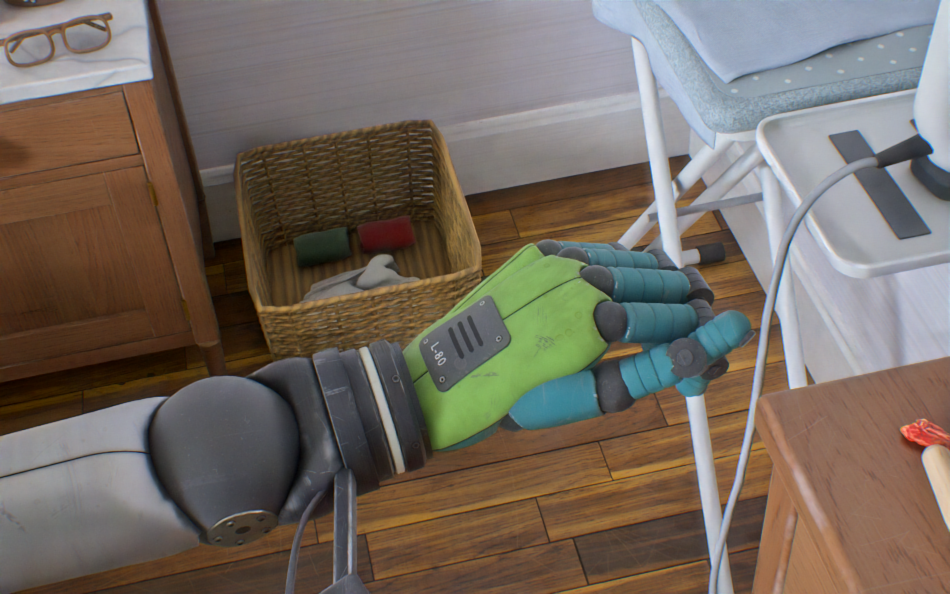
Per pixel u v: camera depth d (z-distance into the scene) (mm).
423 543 1726
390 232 2097
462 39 2034
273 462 553
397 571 1697
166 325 1796
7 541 527
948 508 660
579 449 1822
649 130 1454
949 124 806
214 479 544
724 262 2072
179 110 1937
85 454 540
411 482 1799
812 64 945
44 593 1707
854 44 960
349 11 1959
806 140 903
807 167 883
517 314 566
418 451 568
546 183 2237
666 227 1467
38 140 1556
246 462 547
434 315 1848
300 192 2098
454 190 1946
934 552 659
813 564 739
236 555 1730
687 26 984
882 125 910
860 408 729
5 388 1973
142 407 569
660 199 1464
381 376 565
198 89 1995
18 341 1760
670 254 1471
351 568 521
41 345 1773
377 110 2091
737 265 2064
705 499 1511
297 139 2096
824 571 724
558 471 1797
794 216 840
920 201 851
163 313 1781
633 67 2140
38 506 529
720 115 920
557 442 1833
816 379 1875
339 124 2094
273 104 2042
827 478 696
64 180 1602
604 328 551
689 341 547
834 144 896
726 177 1508
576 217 2170
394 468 576
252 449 549
